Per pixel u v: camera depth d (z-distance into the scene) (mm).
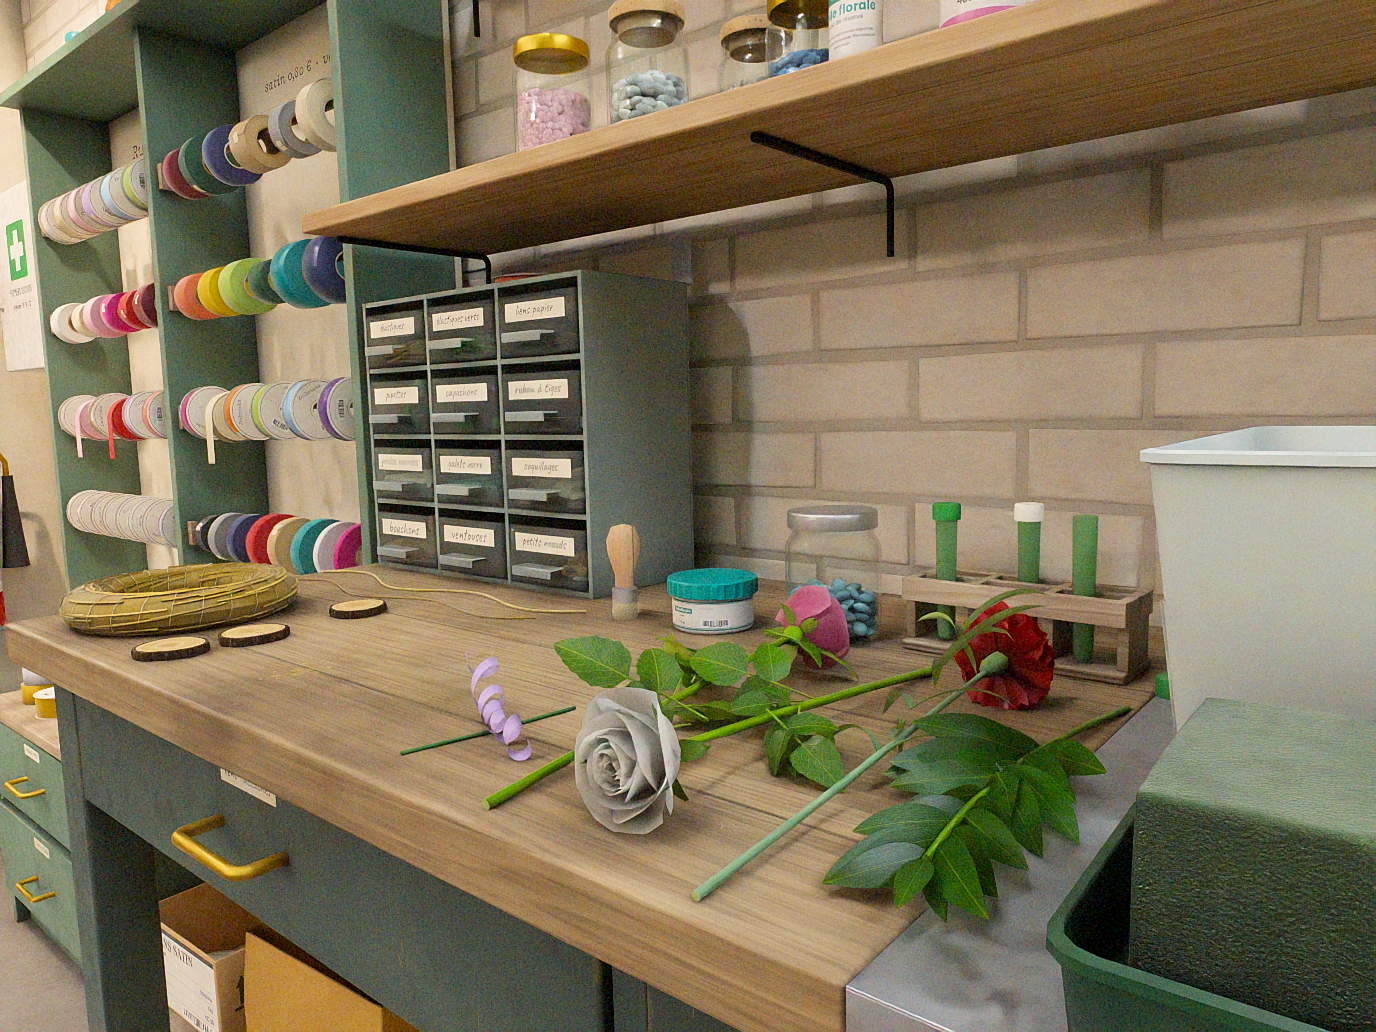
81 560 2104
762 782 499
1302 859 254
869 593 785
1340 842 248
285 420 1393
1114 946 335
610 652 512
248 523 1564
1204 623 396
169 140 1631
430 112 1318
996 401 905
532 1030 495
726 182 926
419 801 489
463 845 466
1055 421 874
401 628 873
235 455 1744
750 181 924
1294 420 754
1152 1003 268
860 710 610
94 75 1807
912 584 745
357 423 1271
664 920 380
